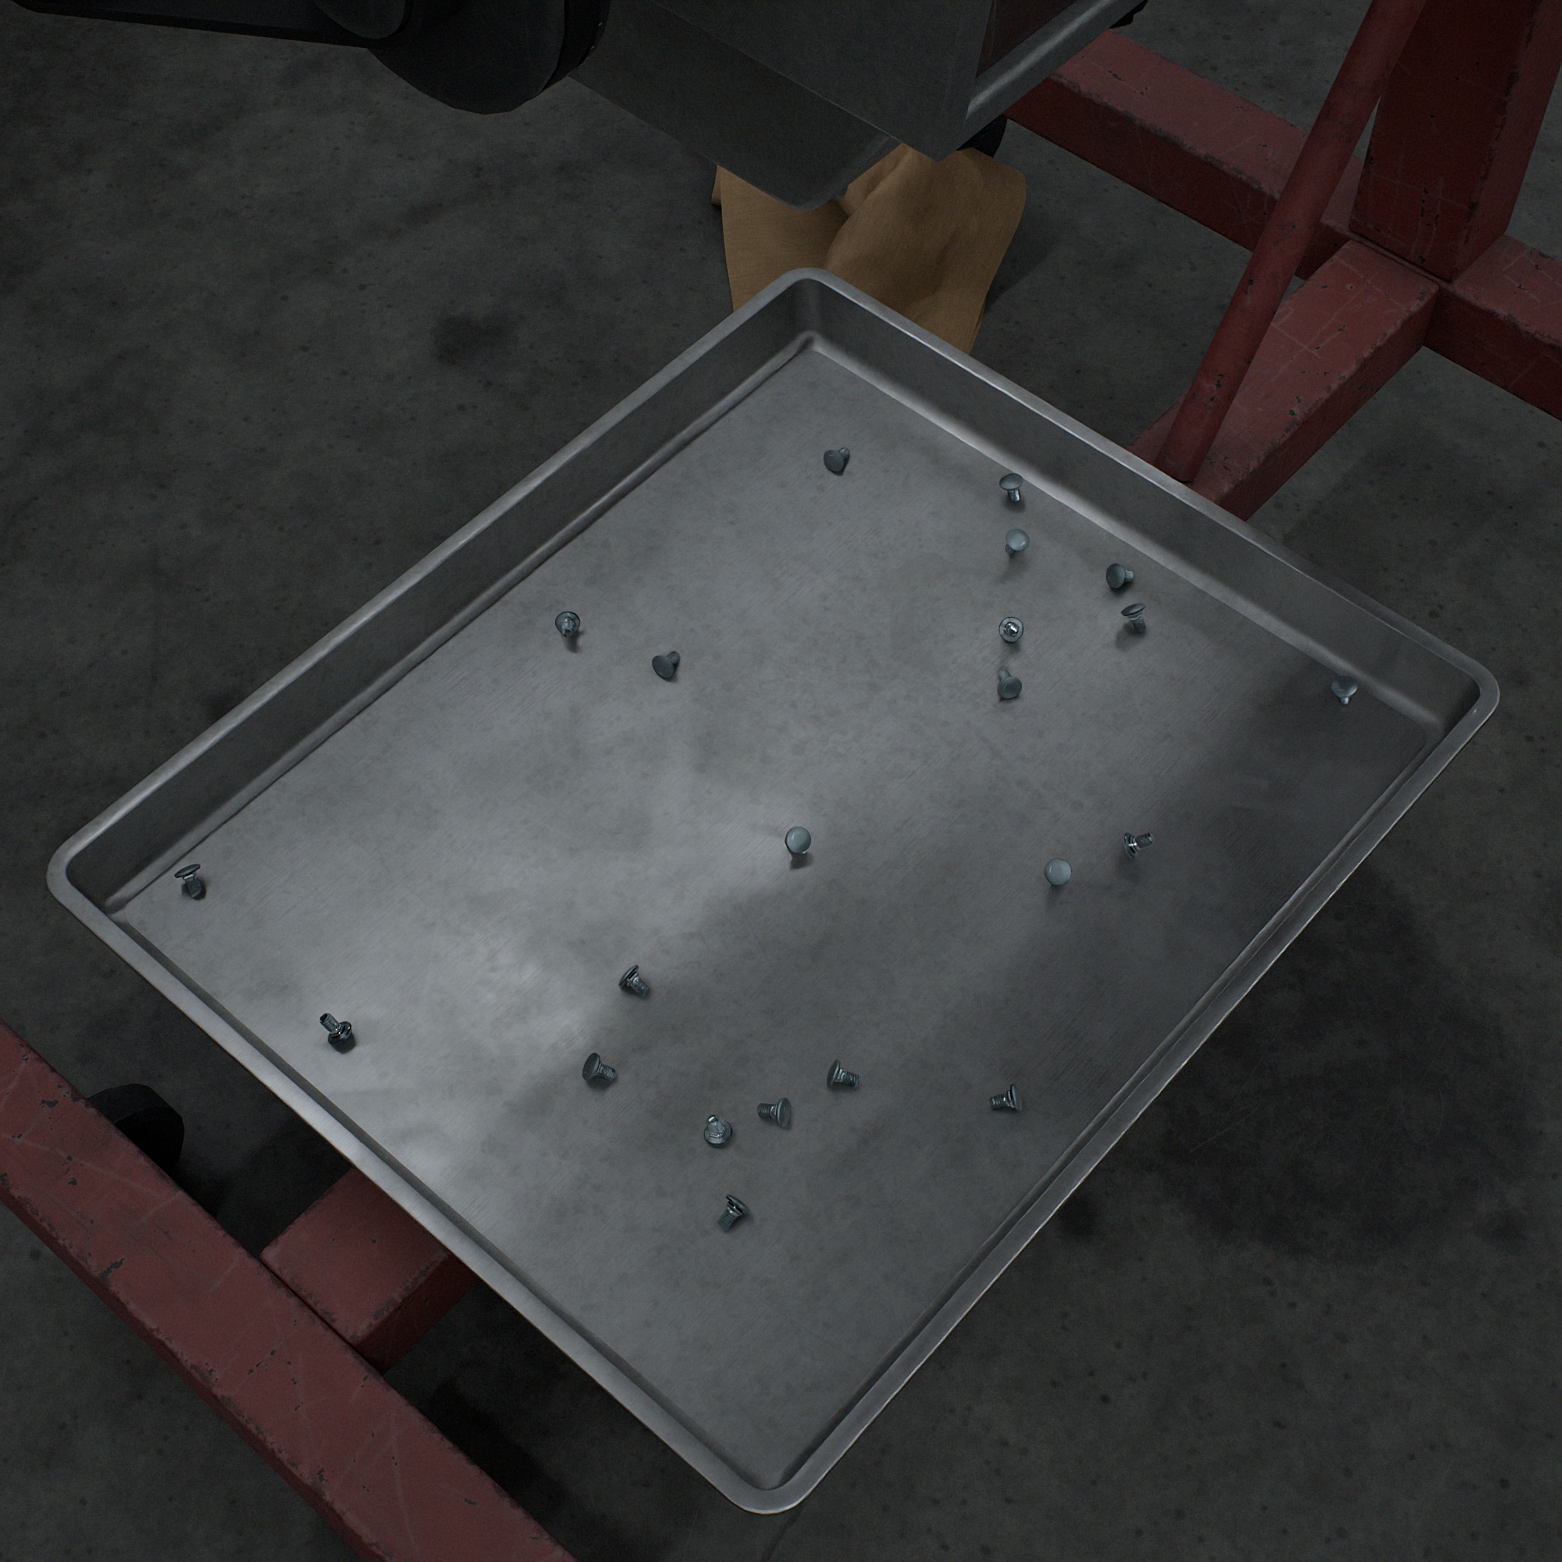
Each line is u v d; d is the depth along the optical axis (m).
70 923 1.208
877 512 1.155
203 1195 1.119
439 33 0.560
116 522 1.368
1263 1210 1.111
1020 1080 0.972
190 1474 1.040
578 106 1.583
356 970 1.004
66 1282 1.093
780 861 1.035
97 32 1.632
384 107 1.584
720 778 1.062
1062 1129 0.959
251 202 1.529
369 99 1.589
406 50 0.576
